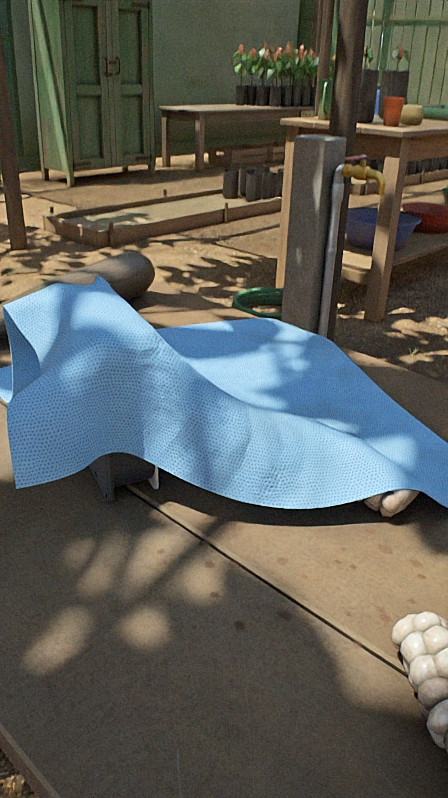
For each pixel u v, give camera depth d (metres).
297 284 1.772
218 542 0.405
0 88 2.945
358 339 2.344
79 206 4.337
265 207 4.254
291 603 0.362
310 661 0.326
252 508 0.437
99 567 0.383
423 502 0.448
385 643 0.336
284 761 0.277
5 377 0.603
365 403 0.575
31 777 0.275
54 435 0.374
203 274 3.007
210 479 0.409
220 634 0.341
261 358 0.656
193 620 0.349
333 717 0.297
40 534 0.408
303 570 0.384
